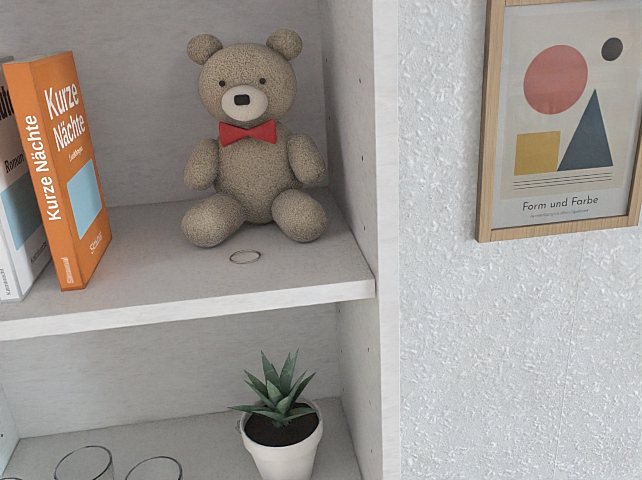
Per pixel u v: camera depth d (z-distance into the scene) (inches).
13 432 31.48
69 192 19.05
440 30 28.38
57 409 31.80
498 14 27.80
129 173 27.43
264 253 21.58
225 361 32.07
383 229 18.11
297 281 19.26
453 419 37.92
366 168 18.77
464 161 31.16
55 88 18.75
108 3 24.58
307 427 26.94
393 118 16.80
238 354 32.01
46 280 20.50
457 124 30.32
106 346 30.73
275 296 18.84
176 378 32.06
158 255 22.00
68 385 31.32
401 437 37.91
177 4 24.95
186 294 18.86
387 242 18.30
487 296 34.64
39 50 24.91
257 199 22.81
